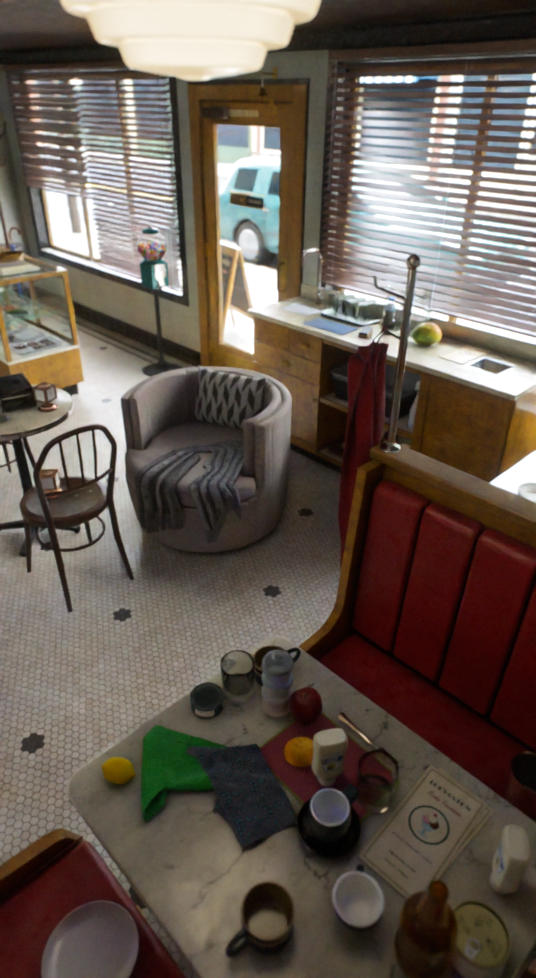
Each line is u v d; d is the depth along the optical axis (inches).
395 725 59.38
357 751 56.77
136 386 129.94
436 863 48.46
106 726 93.45
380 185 139.94
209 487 116.11
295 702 57.41
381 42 128.21
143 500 119.71
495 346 131.30
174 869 48.00
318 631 82.26
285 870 48.02
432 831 50.59
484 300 131.64
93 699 97.64
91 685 99.97
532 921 45.26
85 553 128.92
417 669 78.16
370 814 51.89
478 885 47.26
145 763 55.03
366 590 80.45
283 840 49.98
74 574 123.21
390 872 47.86
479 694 72.14
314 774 54.78
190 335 214.17
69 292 181.45
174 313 216.22
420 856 48.90
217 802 52.27
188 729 58.77
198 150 177.82
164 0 32.65
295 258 166.41
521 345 127.12
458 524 67.59
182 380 136.48
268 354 157.07
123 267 227.31
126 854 48.91
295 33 140.96
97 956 52.46
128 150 198.75
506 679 68.72
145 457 125.42
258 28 35.56
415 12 112.09
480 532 66.83
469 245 129.30
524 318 126.86
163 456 124.08
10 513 140.89
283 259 170.69
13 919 55.04
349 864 48.45
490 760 68.81
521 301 125.72
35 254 275.38
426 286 140.52
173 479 117.40
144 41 36.07
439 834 50.39
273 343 154.28
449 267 134.52
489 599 67.12
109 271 236.84
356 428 74.90
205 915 45.31
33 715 94.93
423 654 76.63
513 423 117.84
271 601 117.31
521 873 44.09
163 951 53.24
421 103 126.76
